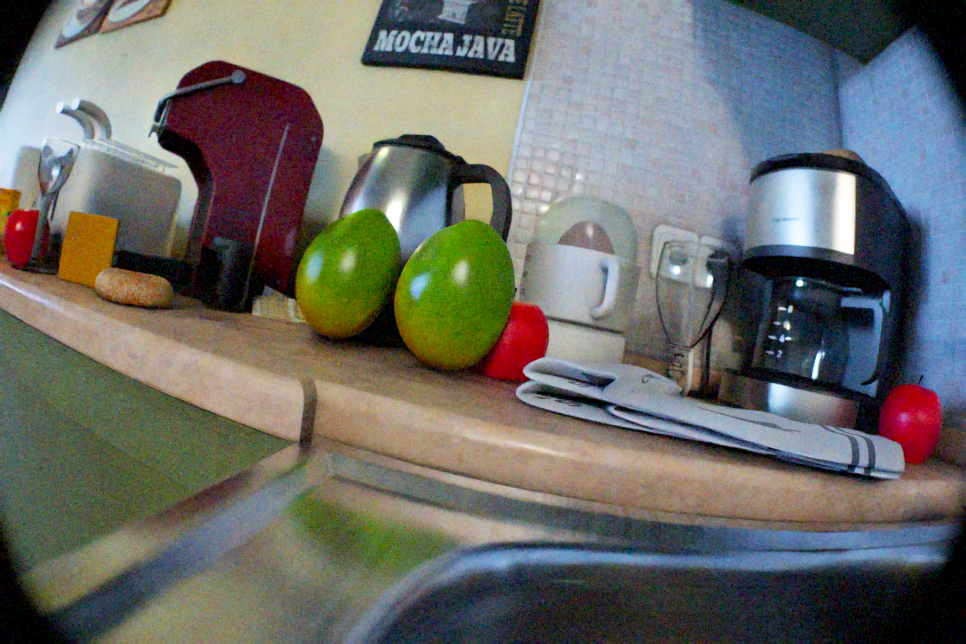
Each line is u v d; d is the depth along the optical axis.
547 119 0.694
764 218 0.476
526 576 0.188
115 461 0.287
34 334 0.293
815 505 0.225
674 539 0.210
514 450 0.247
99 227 0.383
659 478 0.238
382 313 0.488
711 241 0.655
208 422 0.266
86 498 0.293
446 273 0.352
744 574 0.191
